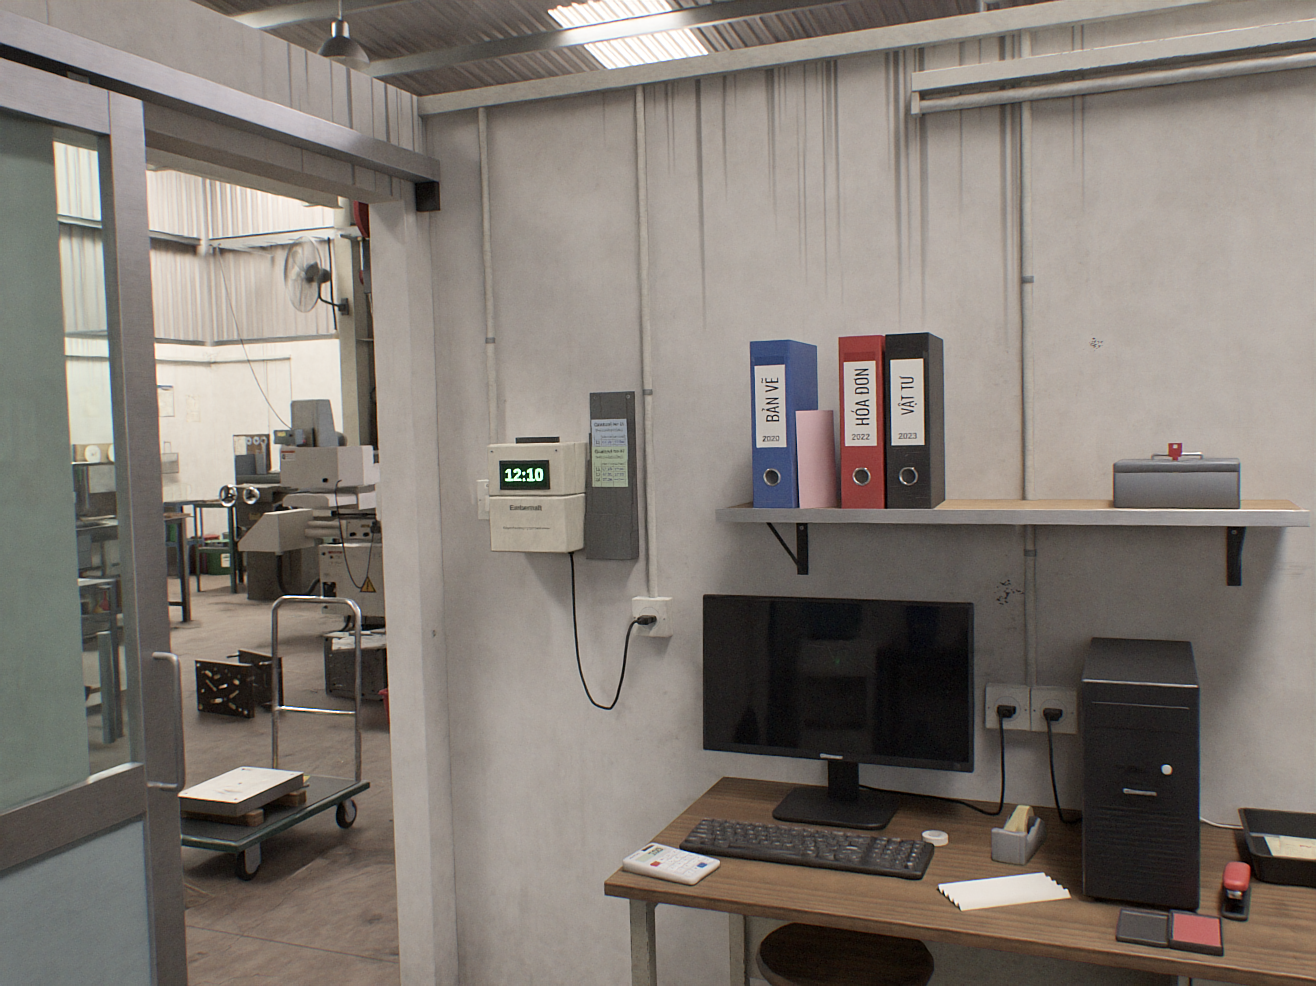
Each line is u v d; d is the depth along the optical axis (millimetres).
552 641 2764
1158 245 2222
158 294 12798
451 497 2842
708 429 2584
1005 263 2327
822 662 2345
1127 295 2248
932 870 2052
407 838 2834
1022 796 2382
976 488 2377
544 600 2765
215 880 4087
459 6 9879
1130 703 1856
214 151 2192
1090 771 1885
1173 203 2207
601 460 2657
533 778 2807
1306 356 2141
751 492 2556
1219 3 2146
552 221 2693
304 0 9729
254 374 11882
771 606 2385
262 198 13082
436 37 10519
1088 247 2268
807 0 9345
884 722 2298
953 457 2390
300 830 4571
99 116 1869
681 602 2634
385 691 6191
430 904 2822
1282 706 2194
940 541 2410
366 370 12451
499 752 2838
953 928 1821
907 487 2150
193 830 4096
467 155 2765
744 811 2384
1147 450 2252
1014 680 2373
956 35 2305
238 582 12016
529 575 2775
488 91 2699
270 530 8716
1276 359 2160
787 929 2181
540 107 2686
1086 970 2303
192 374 13032
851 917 1879
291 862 4237
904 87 2378
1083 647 2319
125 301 1915
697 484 2602
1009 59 2300
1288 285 2145
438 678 2847
